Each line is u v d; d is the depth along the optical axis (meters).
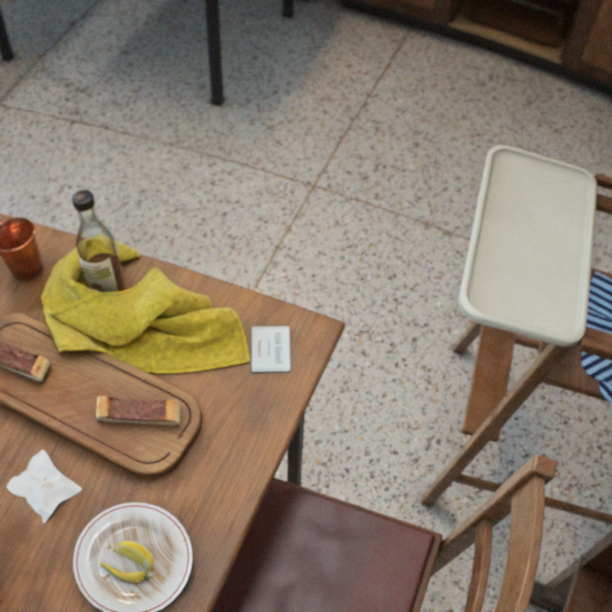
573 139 2.425
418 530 1.462
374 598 1.417
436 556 1.469
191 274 1.268
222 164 2.297
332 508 1.466
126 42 2.487
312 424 2.026
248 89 2.417
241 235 2.208
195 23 2.534
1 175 2.260
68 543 1.115
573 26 2.272
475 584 1.253
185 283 1.261
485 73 2.511
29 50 2.468
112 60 2.452
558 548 1.956
